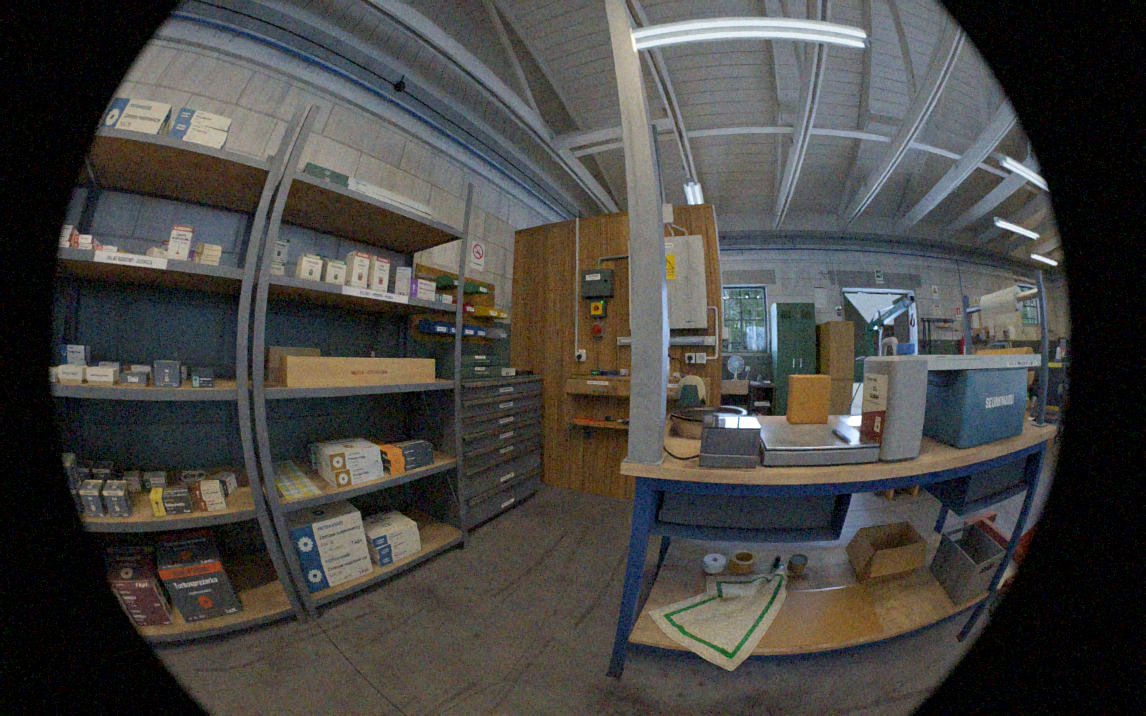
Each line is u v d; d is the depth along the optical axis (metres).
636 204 0.696
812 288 3.681
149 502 0.268
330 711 0.269
